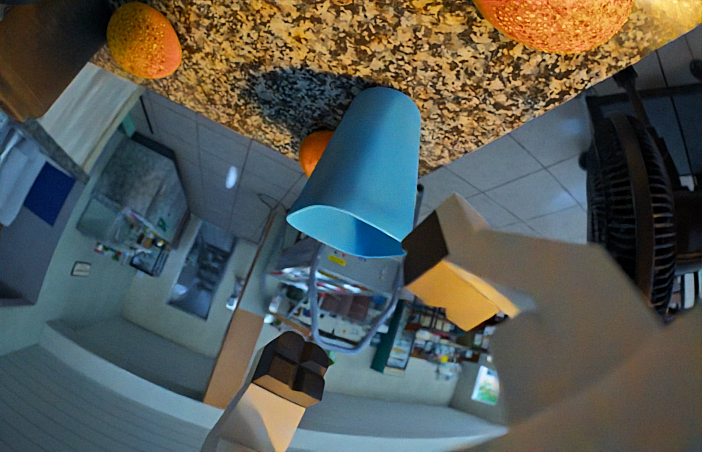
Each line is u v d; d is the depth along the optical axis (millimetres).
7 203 1093
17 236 1835
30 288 1793
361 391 6479
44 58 124
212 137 2434
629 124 228
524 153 1407
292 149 297
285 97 225
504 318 2454
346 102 210
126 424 1669
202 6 156
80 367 2021
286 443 63
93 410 1544
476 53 137
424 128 208
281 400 68
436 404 7154
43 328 1932
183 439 1945
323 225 191
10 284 1670
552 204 1692
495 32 120
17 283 1721
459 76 155
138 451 1397
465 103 172
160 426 1965
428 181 2006
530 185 1620
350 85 193
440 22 128
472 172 1737
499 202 1920
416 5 124
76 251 2506
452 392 7470
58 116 1028
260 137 295
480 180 1779
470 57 141
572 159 1276
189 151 2890
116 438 1387
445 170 1822
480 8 96
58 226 2108
